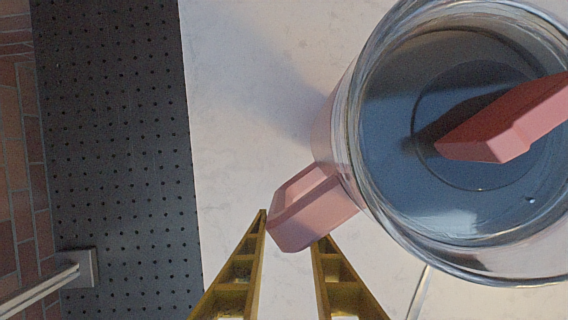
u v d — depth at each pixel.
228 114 0.339
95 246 0.355
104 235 0.354
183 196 0.346
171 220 0.348
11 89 0.911
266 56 0.334
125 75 0.346
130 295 0.354
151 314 0.353
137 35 0.343
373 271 0.335
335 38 0.329
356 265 0.336
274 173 0.338
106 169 0.351
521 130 0.054
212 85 0.339
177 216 0.347
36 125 0.988
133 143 0.348
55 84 0.351
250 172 0.340
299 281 0.340
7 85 0.899
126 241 0.352
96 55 0.347
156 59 0.343
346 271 0.089
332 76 0.330
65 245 0.357
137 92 0.346
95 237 0.354
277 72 0.334
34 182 0.962
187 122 0.343
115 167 0.350
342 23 0.328
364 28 0.327
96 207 0.353
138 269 0.352
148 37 0.343
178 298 0.351
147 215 0.350
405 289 0.333
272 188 0.339
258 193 0.340
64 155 0.353
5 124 0.882
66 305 0.360
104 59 0.348
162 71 0.343
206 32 0.338
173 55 0.342
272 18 0.332
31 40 0.780
